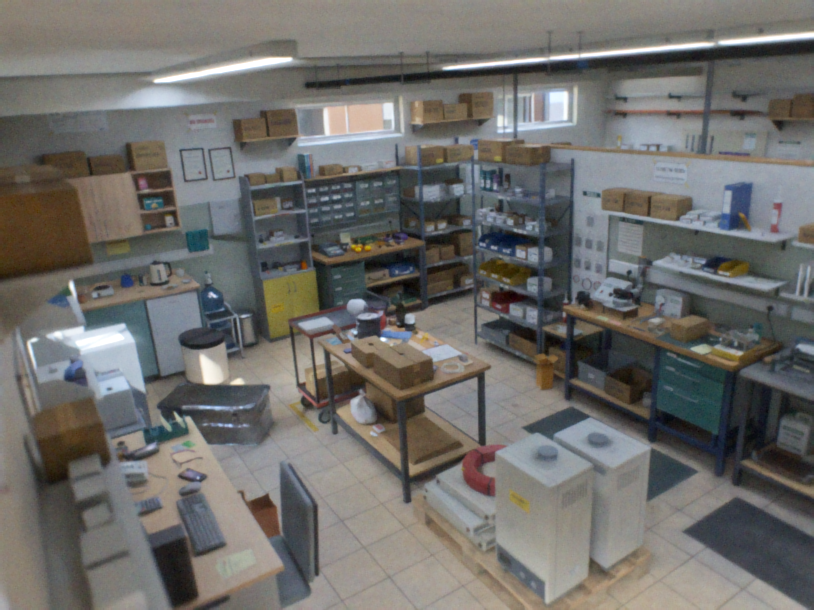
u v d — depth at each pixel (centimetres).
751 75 754.9
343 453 478.0
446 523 373.8
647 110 870.4
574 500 297.9
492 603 332.5
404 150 771.4
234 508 300.8
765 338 432.3
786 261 411.2
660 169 476.0
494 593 337.9
